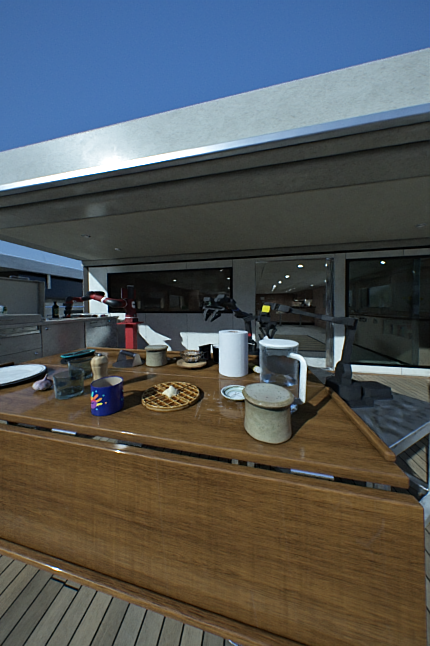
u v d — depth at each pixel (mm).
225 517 355
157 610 359
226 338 779
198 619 346
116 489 406
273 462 365
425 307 2764
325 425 457
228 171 1138
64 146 1471
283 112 1127
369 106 1033
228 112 1196
